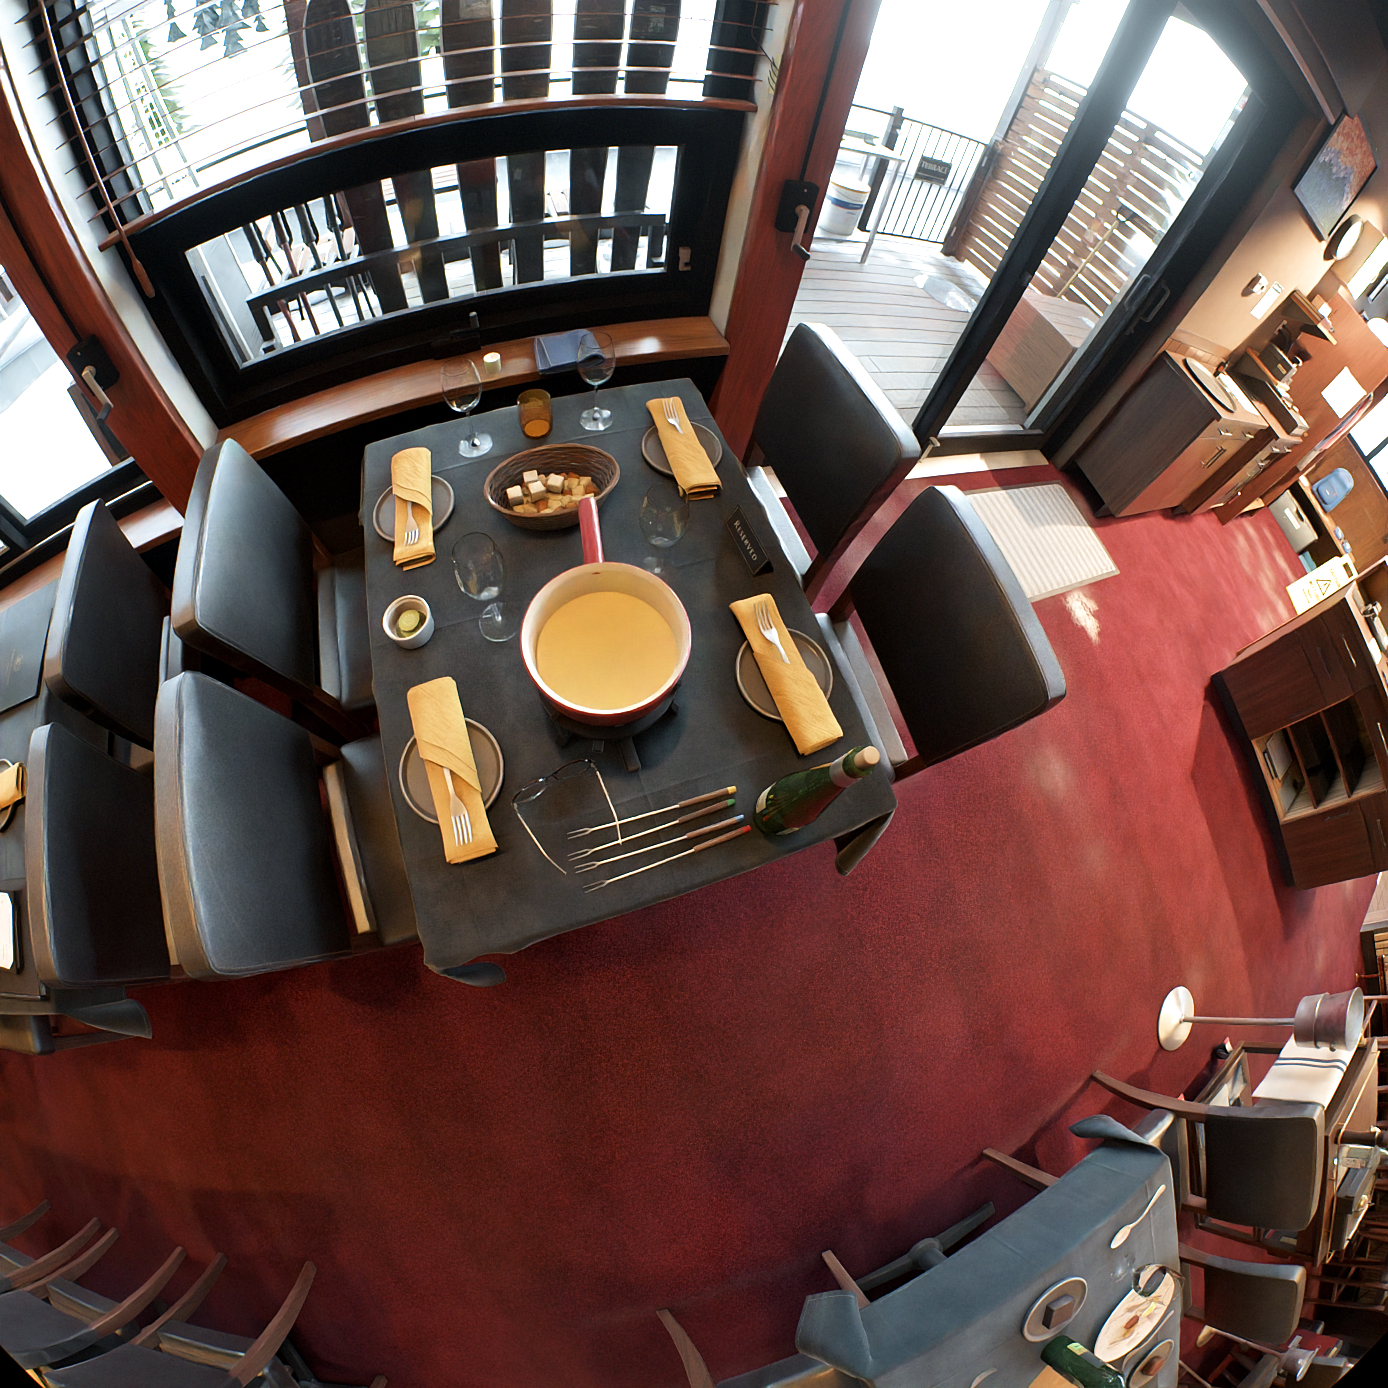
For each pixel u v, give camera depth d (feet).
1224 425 5.230
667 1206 3.506
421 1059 3.811
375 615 2.821
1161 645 6.794
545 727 2.702
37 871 1.385
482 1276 2.916
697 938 4.599
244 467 2.693
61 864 1.555
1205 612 7.360
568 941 4.454
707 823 2.611
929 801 5.360
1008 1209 3.522
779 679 2.801
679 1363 2.633
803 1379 1.772
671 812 2.612
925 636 3.219
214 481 2.392
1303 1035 2.460
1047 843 5.305
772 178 2.736
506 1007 4.138
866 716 3.930
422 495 3.018
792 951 4.633
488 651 2.823
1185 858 5.398
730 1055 4.190
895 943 4.740
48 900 1.373
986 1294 1.634
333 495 4.294
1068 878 5.159
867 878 4.977
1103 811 5.541
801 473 3.961
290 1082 3.437
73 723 2.486
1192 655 6.855
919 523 3.096
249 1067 3.390
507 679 2.775
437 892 2.312
